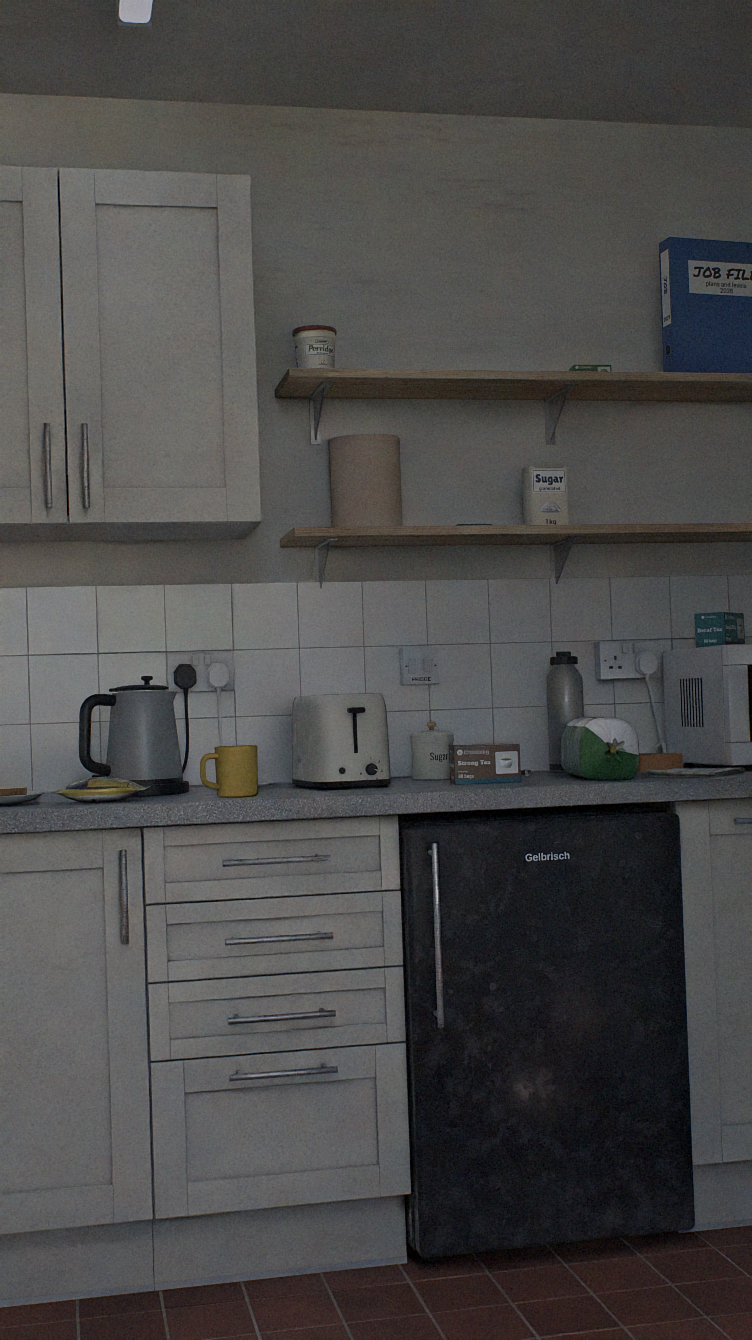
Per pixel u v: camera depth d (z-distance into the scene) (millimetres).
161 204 3104
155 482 3094
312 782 3058
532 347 3583
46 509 3041
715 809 3021
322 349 3323
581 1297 2736
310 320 3478
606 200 3631
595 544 3601
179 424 3107
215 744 3398
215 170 3443
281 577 3448
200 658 3358
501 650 3538
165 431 3101
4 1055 2741
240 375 3127
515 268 3580
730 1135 3008
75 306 3063
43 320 3050
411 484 3515
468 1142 2860
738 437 3682
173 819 2766
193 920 2808
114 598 3362
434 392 3451
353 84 3370
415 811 2857
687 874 3005
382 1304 2735
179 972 2801
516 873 2894
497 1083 2874
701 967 3006
